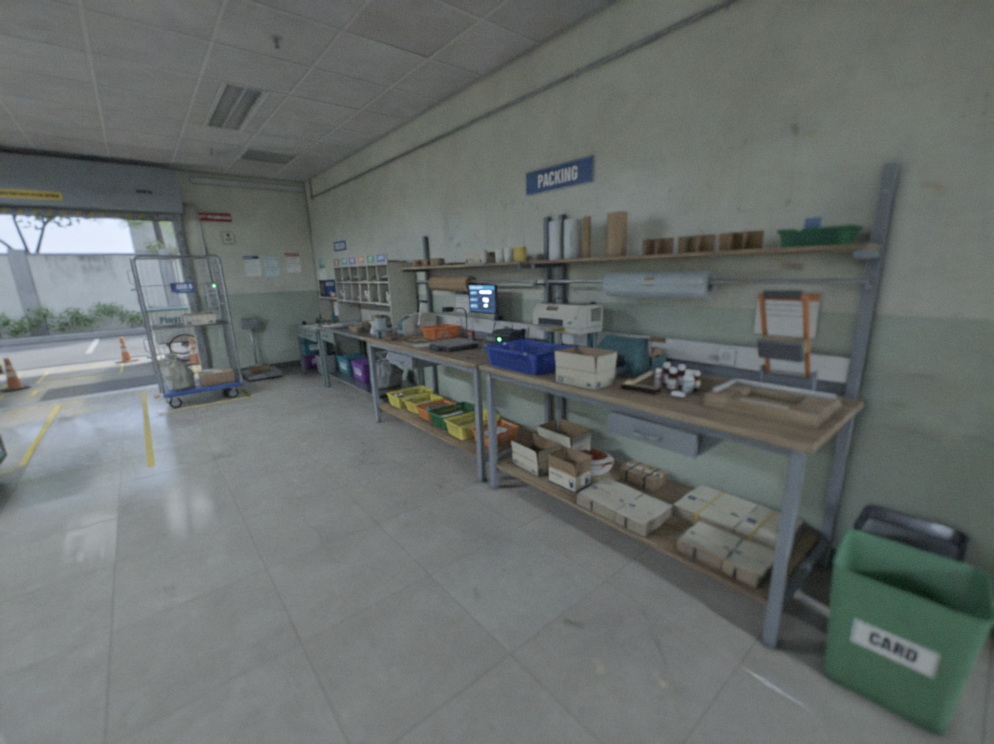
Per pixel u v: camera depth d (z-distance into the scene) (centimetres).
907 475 180.2
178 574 216.4
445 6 240.5
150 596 201.8
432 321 423.1
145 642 176.1
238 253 634.2
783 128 191.7
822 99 179.7
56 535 252.9
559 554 223.0
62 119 387.3
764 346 176.3
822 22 175.3
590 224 253.8
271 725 142.0
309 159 547.4
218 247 617.3
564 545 230.2
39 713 148.0
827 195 184.1
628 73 241.9
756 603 186.9
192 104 363.1
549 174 297.0
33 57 279.9
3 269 1074.6
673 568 210.1
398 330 412.8
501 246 349.1
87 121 394.2
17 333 1108.0
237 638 176.8
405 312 459.5
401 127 432.0
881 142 168.3
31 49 270.3
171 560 227.4
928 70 155.5
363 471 323.9
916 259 166.7
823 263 189.4
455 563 218.6
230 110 383.1
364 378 506.2
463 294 400.0
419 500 280.2
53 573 219.8
